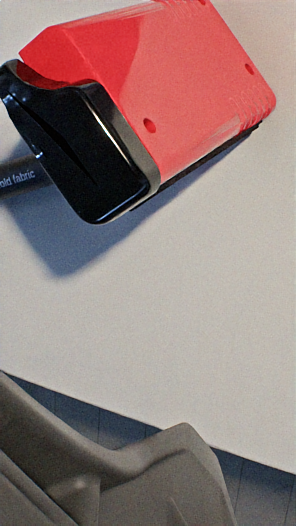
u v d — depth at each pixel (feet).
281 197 1.112
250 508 4.648
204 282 1.206
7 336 1.400
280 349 1.190
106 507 0.382
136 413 1.339
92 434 4.953
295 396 1.205
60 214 1.272
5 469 0.210
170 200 1.185
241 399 1.246
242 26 1.054
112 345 1.313
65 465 0.278
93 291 1.294
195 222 1.180
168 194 1.183
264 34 1.046
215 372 1.250
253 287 1.175
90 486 0.293
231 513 0.520
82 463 0.280
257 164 1.111
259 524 4.660
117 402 1.348
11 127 1.256
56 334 1.353
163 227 1.204
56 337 1.356
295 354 1.182
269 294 1.168
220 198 1.151
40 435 0.253
